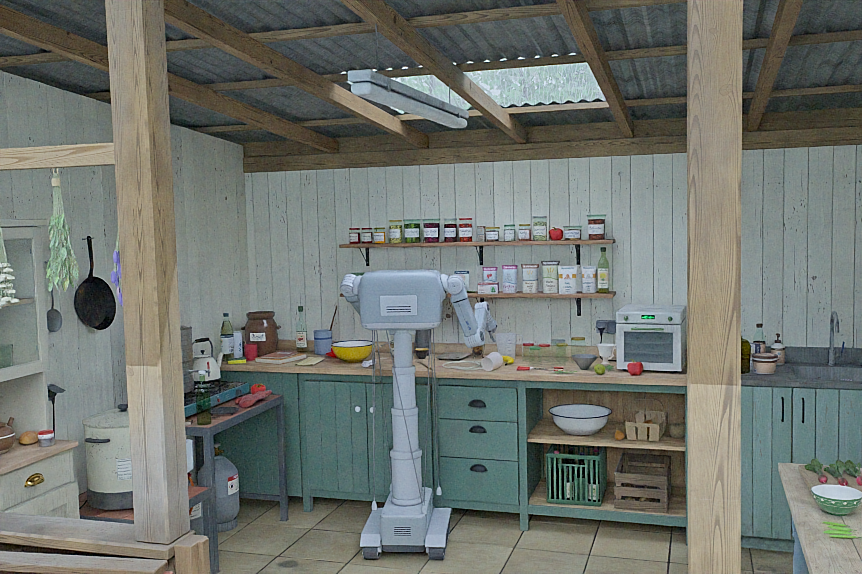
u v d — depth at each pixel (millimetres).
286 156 5617
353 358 5114
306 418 5103
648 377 4466
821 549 2422
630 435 4679
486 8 3040
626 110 4495
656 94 4423
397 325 4399
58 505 3519
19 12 2965
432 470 4894
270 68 3407
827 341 4746
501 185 5219
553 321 5194
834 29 3282
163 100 1886
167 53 3664
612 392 5090
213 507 4282
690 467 1550
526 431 4730
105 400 4400
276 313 5755
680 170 4900
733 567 1542
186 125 5266
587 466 5174
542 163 5133
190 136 5130
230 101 4283
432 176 5345
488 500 4804
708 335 1520
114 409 4118
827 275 4717
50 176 4031
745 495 4390
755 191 4790
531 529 4797
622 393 5073
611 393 5093
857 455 4217
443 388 4827
